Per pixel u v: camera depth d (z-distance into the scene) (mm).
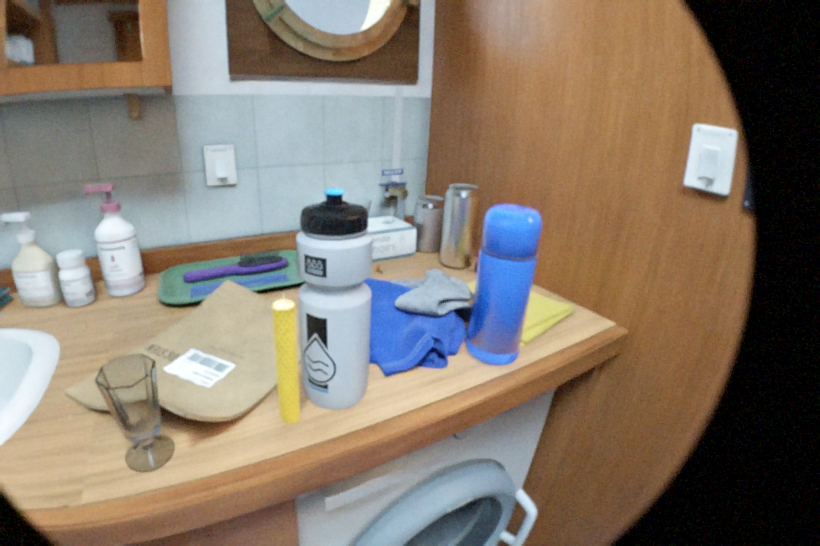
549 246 628
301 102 758
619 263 514
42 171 608
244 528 347
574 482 606
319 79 760
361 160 850
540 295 609
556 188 601
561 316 539
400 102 845
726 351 371
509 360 445
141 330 528
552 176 605
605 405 549
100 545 257
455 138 815
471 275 710
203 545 334
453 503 509
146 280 696
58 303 599
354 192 867
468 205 692
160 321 554
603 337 492
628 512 492
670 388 448
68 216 646
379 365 449
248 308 576
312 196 828
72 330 521
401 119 859
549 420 637
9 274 616
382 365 446
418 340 446
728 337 370
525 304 424
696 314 414
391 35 773
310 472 321
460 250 721
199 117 690
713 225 387
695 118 390
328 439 347
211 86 683
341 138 815
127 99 629
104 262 603
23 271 557
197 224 746
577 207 569
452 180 842
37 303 576
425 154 915
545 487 650
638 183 474
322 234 324
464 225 705
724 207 371
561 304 570
